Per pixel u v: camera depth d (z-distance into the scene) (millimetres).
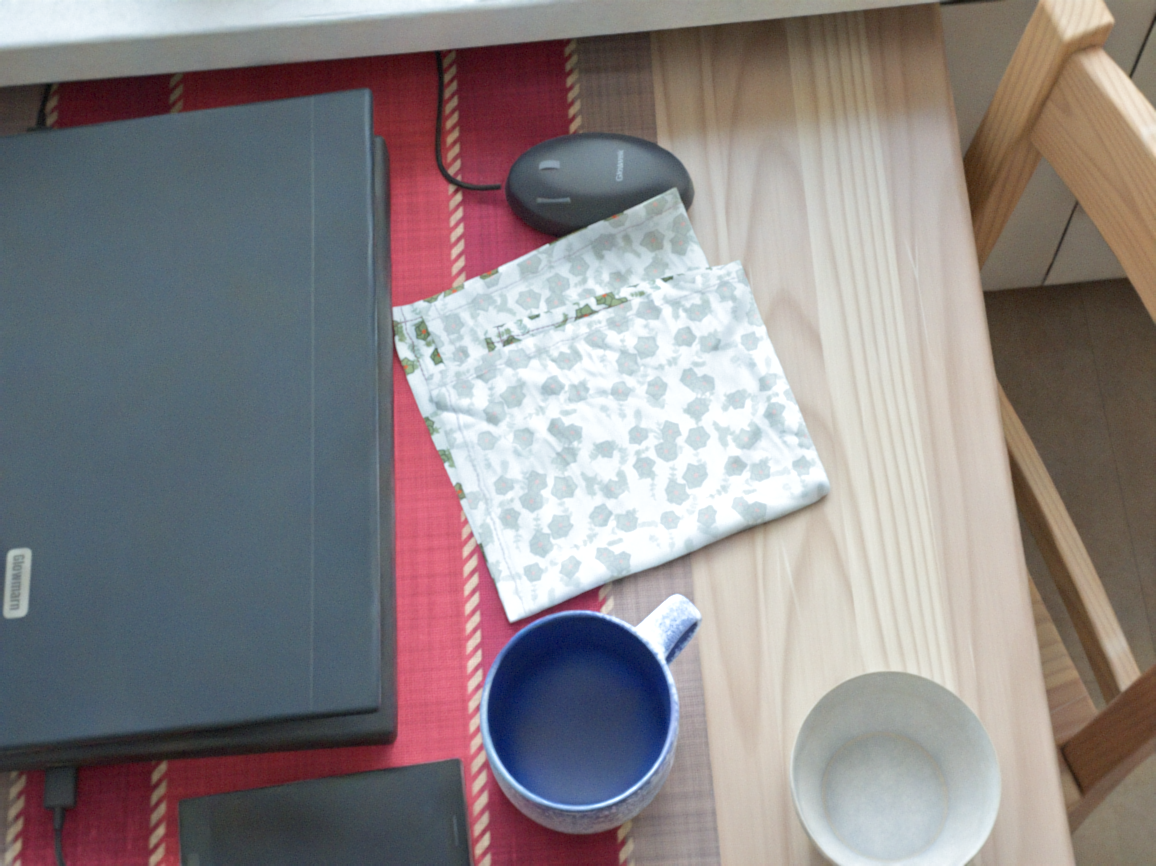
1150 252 1038
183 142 1061
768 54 1146
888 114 1129
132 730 945
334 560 959
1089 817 1723
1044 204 1641
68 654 964
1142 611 1791
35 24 1070
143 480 992
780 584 1025
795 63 1144
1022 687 1002
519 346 1074
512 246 1102
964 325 1078
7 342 1034
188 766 996
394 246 1104
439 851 967
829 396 1064
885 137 1124
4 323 1038
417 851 967
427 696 1006
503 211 1111
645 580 1026
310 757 996
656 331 1074
